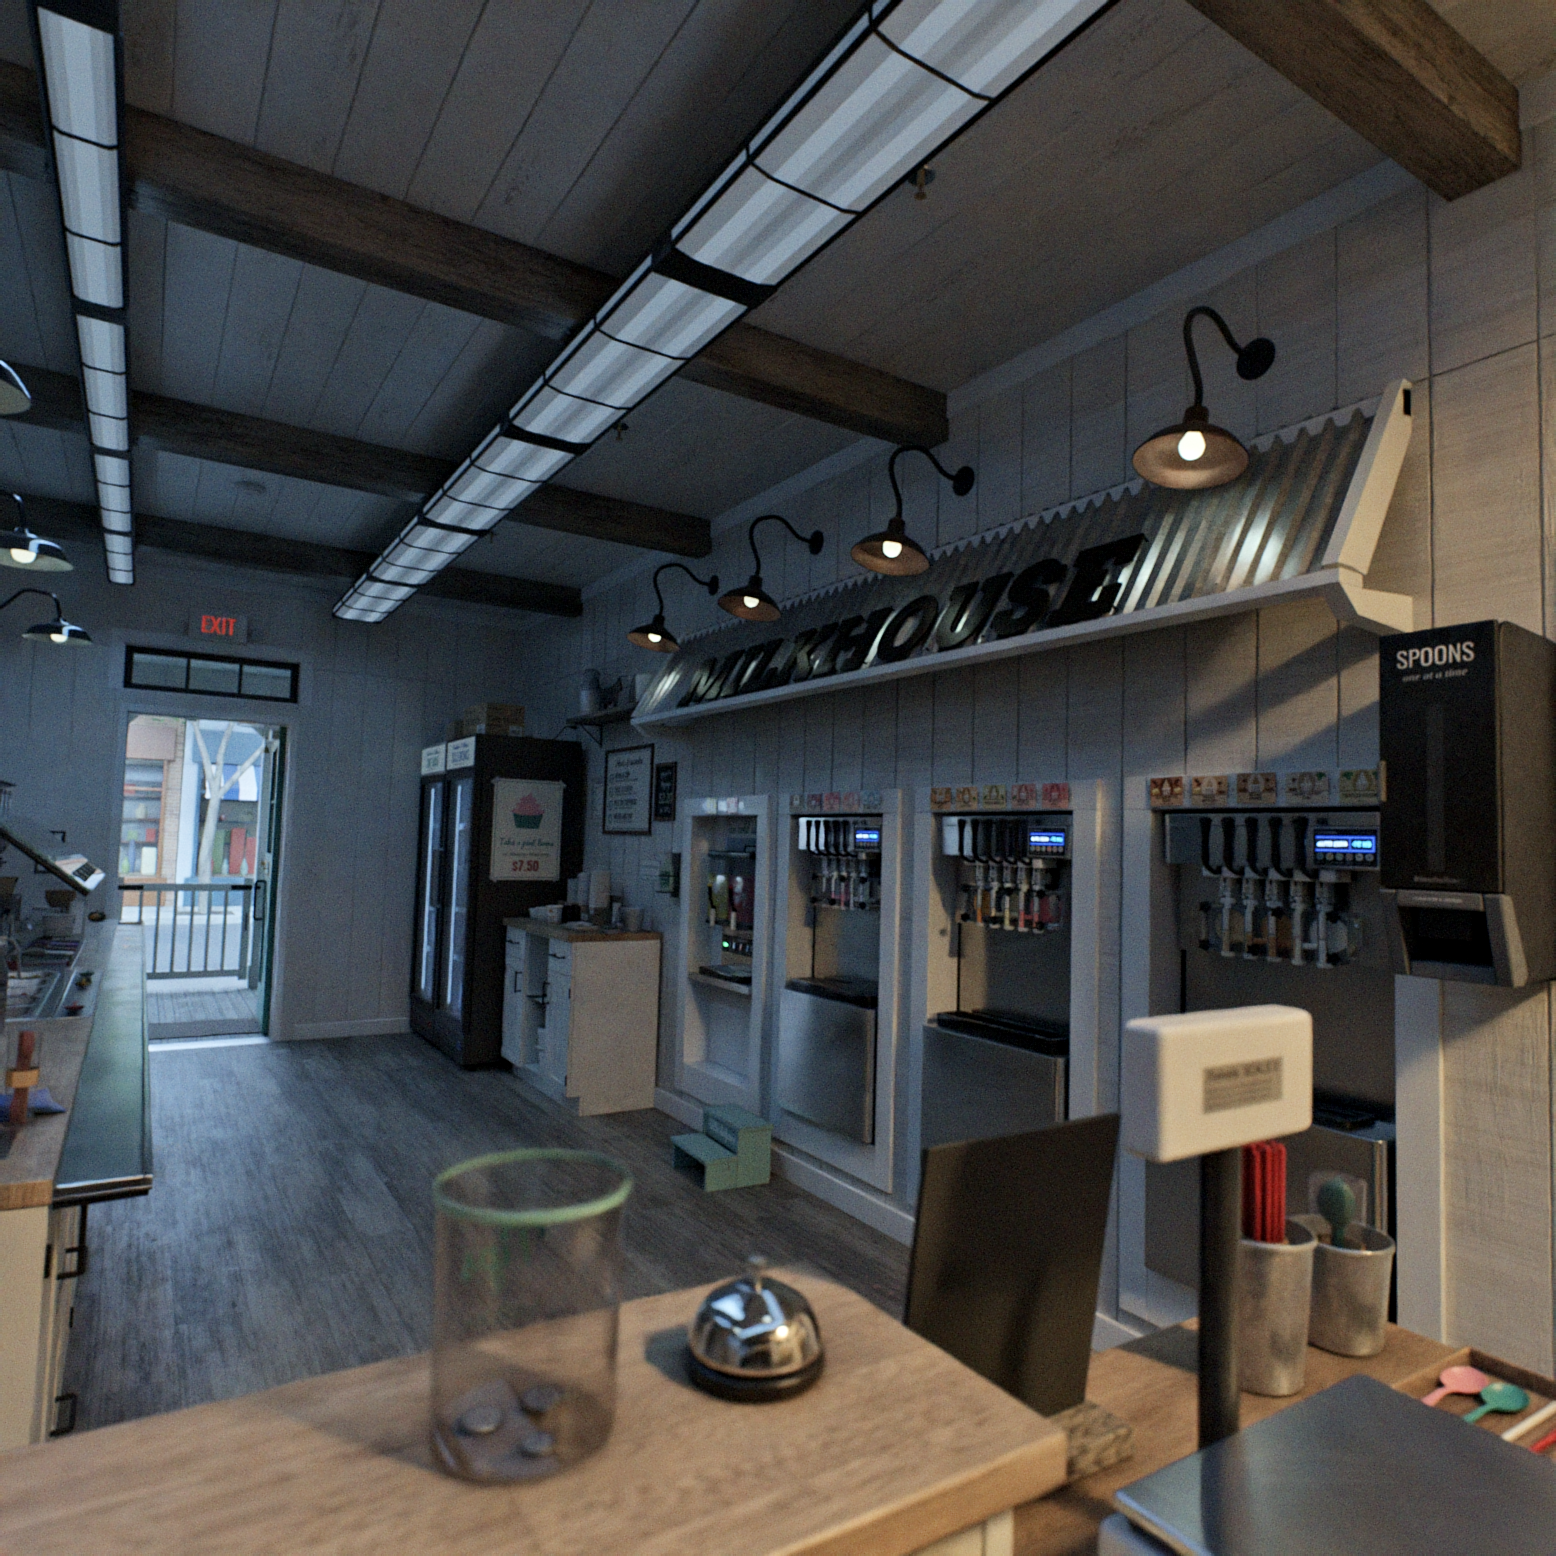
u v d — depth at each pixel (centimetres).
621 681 590.4
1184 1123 63.0
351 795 679.7
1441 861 186.1
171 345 337.4
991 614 298.3
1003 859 314.8
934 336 316.2
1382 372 229.5
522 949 560.2
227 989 849.1
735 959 482.2
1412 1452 62.2
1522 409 205.3
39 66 183.8
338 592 678.2
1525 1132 197.6
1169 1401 84.9
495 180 247.3
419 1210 366.4
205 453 388.6
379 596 586.2
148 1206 362.3
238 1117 476.7
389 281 263.1
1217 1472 59.6
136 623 616.5
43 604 591.8
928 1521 48.7
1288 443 243.7
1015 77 179.5
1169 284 278.3
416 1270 316.1
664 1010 518.2
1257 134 223.6
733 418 381.9
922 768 357.3
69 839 594.7
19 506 300.9
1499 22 191.9
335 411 386.6
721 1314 58.0
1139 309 286.5
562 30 200.6
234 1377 251.5
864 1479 49.5
